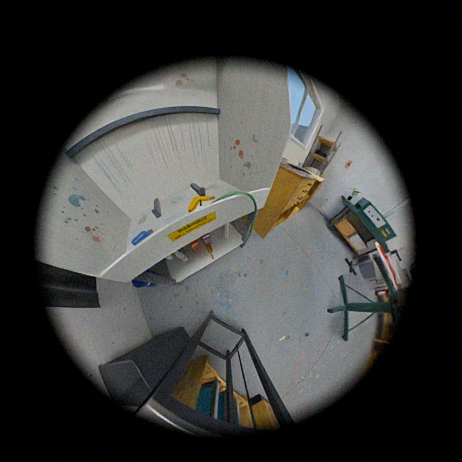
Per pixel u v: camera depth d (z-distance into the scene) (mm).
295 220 1408
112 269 173
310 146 691
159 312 684
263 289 851
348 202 720
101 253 172
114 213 295
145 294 759
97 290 279
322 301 693
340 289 716
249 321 692
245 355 501
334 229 1421
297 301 750
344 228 1040
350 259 970
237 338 605
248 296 821
